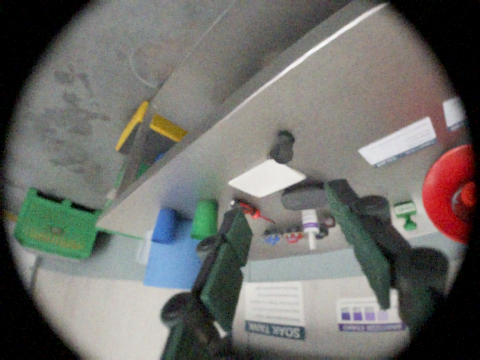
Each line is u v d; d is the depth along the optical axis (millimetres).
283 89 229
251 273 964
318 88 225
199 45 804
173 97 1040
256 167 364
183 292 82
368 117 256
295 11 675
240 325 892
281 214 573
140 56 1049
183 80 952
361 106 242
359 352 540
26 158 1938
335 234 718
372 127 271
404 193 438
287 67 208
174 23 903
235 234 119
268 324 796
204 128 305
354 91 224
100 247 3721
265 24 723
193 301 76
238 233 124
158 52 1032
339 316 627
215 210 499
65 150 1814
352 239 87
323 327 650
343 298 642
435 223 285
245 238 131
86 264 4343
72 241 2774
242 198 489
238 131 292
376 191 434
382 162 337
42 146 1757
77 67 1082
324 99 237
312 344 650
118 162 1977
